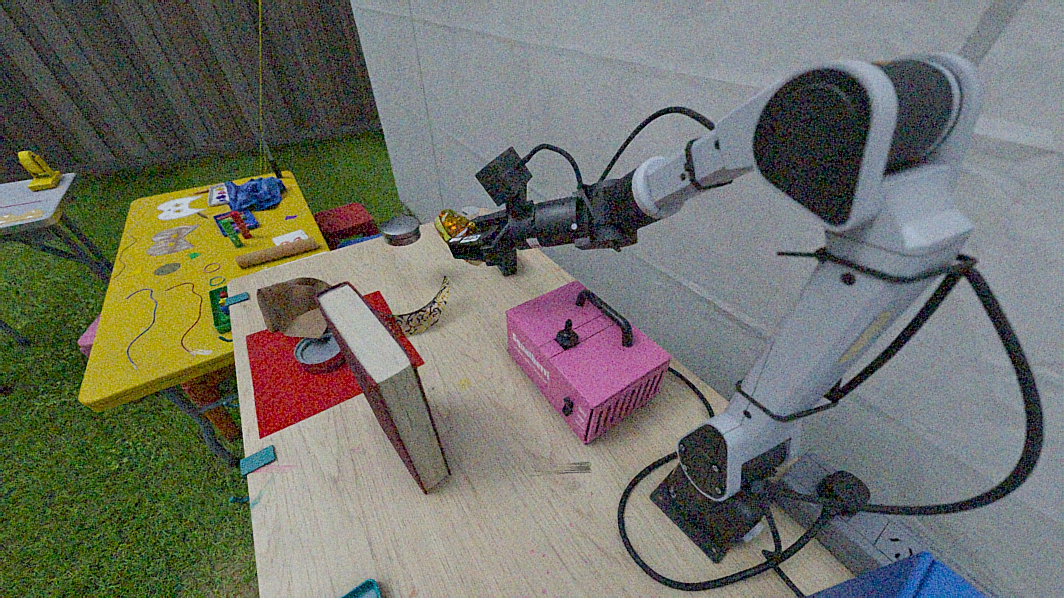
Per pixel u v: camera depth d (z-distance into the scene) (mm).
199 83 2800
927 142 187
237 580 966
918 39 352
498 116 1020
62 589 939
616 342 497
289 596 364
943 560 355
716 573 382
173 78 2711
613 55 640
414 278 750
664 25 547
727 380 702
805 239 499
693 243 649
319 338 599
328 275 754
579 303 546
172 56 2657
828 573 384
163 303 1040
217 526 1066
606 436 496
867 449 533
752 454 313
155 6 2483
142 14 2472
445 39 1105
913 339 441
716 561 387
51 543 1029
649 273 765
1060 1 286
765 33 450
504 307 687
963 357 410
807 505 397
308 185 2790
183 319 993
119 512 1080
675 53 549
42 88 2412
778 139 198
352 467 460
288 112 3198
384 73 1690
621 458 473
